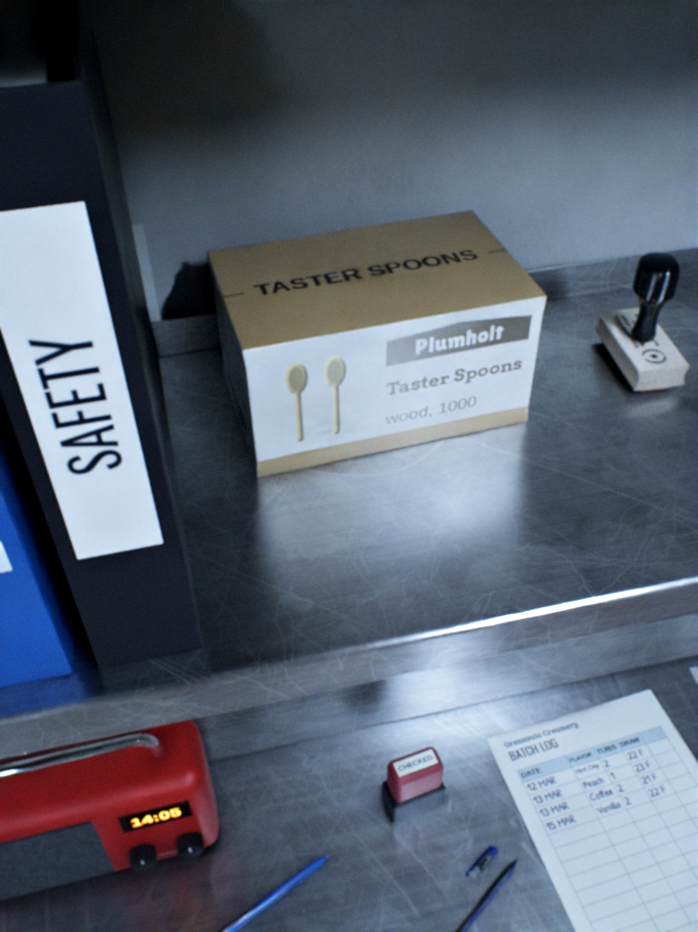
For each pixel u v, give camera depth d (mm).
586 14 577
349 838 941
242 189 603
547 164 643
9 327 321
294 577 508
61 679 459
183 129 567
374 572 509
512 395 587
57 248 306
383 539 528
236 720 966
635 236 703
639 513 541
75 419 355
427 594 497
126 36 524
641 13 585
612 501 549
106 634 446
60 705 448
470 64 582
